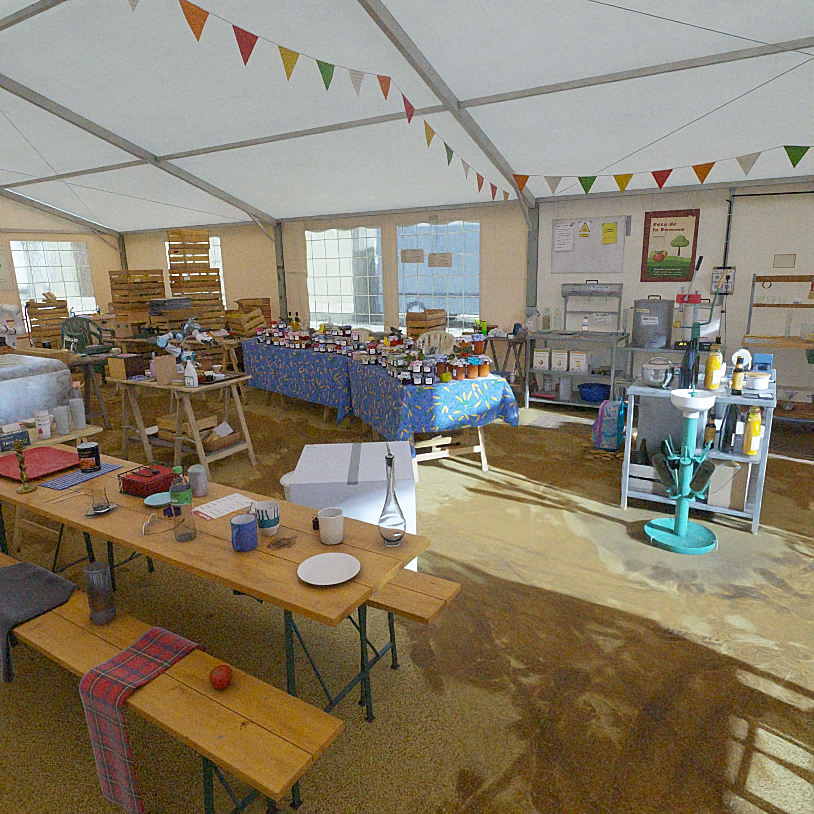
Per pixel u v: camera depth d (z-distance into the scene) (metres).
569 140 5.242
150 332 7.480
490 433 5.598
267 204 8.101
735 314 5.854
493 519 3.746
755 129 4.646
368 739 2.043
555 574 3.076
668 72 4.133
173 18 4.279
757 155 4.740
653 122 4.755
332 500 2.823
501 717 2.126
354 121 5.358
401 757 1.966
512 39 4.012
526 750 1.981
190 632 2.668
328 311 8.583
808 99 4.184
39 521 3.894
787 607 2.738
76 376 9.171
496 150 5.555
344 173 6.615
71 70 5.222
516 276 6.960
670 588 2.919
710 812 1.744
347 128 5.449
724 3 3.428
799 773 1.866
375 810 1.778
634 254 6.225
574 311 6.513
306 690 2.286
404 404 4.084
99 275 10.527
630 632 2.587
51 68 5.243
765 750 1.956
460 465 4.747
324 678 2.350
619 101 4.552
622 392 6.028
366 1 3.674
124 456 5.023
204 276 8.385
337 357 5.594
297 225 8.496
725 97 4.304
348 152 6.083
